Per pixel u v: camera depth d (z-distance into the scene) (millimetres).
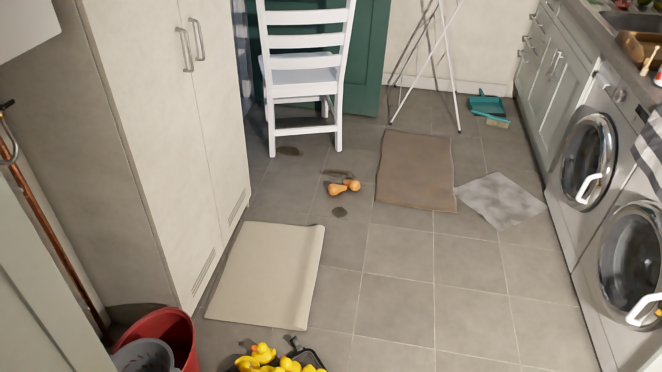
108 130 1098
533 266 2039
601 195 1786
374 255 2068
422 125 3011
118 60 1029
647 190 1499
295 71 2563
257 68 3033
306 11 2082
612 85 1829
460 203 2378
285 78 2489
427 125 3013
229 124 1809
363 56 2822
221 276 1938
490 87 3335
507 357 1678
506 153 2768
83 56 971
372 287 1922
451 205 2348
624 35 1773
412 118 3082
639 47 1640
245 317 1781
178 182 1422
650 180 1375
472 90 3377
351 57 2844
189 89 1410
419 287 1928
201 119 1531
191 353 1379
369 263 2029
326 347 1692
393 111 3154
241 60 3068
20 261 633
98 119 1081
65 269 1448
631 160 1621
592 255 1809
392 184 2480
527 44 3040
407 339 1728
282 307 1821
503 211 2333
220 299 1843
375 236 2167
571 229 2033
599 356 1657
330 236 2159
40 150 1192
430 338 1734
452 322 1793
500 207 2358
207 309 1804
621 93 1715
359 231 2191
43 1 854
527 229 2232
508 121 2970
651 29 2180
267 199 2364
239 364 1578
